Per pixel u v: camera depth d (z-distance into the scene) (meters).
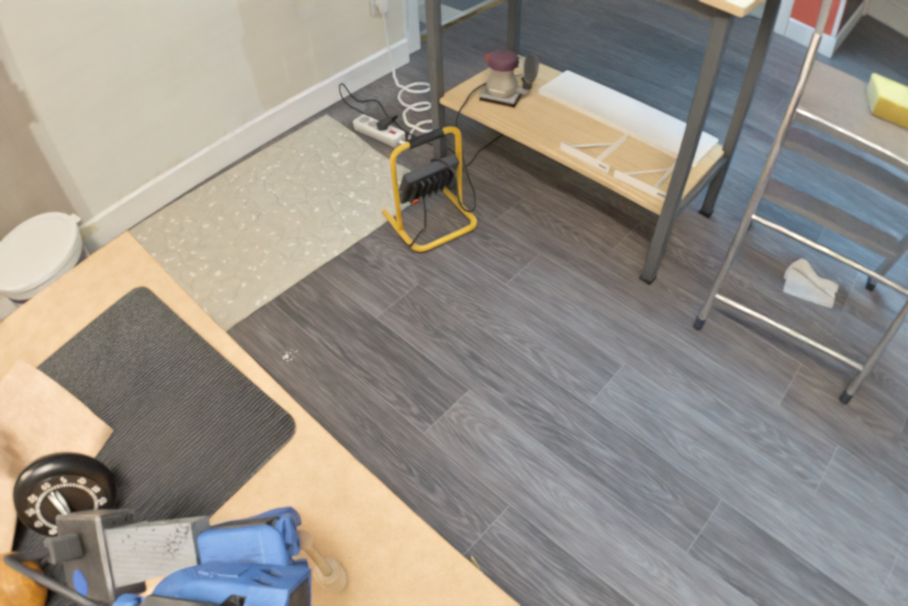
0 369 0.553
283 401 0.525
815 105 0.981
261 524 0.284
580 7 2.649
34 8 1.206
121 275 0.628
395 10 2.151
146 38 1.510
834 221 1.412
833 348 1.431
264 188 1.877
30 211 1.510
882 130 0.942
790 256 1.635
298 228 1.750
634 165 1.522
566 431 1.327
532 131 1.622
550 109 1.688
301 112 2.084
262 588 0.231
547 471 1.270
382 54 2.215
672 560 1.135
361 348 1.485
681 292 1.563
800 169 1.885
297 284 1.622
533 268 1.630
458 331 1.508
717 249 1.657
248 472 0.480
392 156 1.509
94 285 0.620
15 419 0.509
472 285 1.599
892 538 1.105
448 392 1.400
